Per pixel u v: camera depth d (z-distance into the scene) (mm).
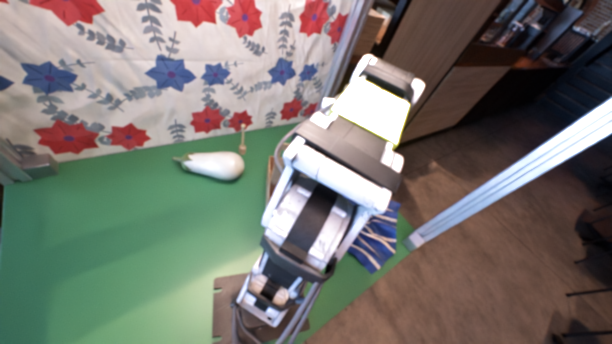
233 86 590
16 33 332
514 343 1351
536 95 5106
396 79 242
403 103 228
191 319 396
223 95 594
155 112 531
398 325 1220
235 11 463
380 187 151
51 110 422
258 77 611
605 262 2142
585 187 3116
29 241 398
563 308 1634
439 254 1613
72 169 499
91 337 347
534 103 5344
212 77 542
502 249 1838
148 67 454
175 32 435
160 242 458
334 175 147
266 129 775
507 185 433
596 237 2378
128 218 469
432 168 2291
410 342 1183
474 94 2364
